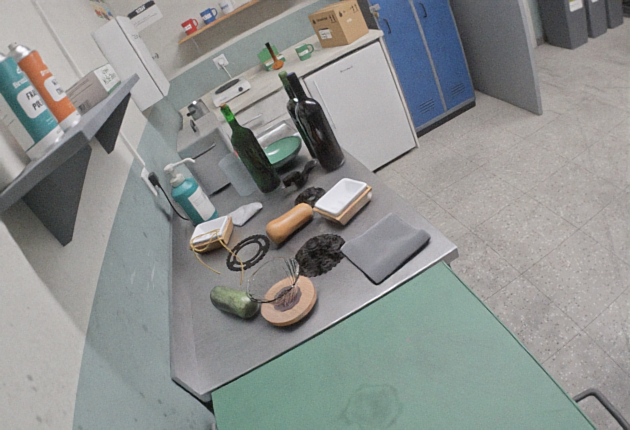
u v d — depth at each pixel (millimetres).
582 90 2336
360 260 790
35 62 490
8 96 405
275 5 2409
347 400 561
